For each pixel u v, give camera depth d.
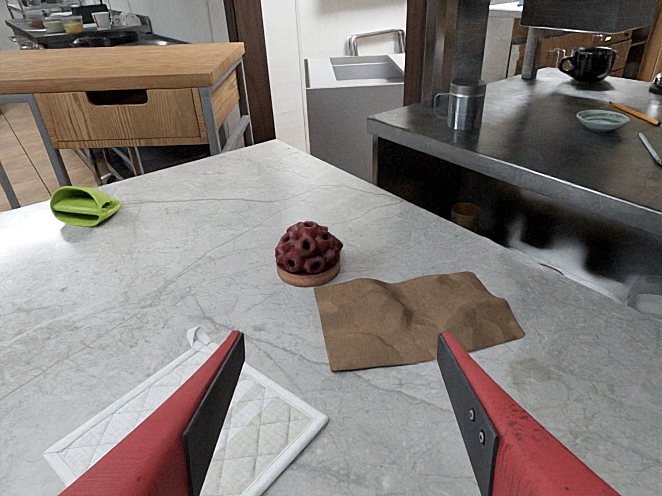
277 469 0.424
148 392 0.508
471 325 0.578
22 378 0.538
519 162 0.806
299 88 2.840
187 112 1.230
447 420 0.470
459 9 1.120
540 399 0.488
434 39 1.025
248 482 0.415
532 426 0.108
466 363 0.142
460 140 0.909
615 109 1.047
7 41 4.965
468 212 1.294
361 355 0.537
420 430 0.461
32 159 3.497
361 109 1.733
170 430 0.107
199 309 0.633
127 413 0.484
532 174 0.776
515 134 0.928
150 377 0.523
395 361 0.534
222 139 2.550
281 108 2.818
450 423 0.467
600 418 0.466
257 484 0.412
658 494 0.400
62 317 0.629
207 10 2.149
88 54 1.487
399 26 3.131
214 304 0.642
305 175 1.011
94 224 0.836
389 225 0.812
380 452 0.442
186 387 0.127
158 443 0.102
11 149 3.707
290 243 0.658
